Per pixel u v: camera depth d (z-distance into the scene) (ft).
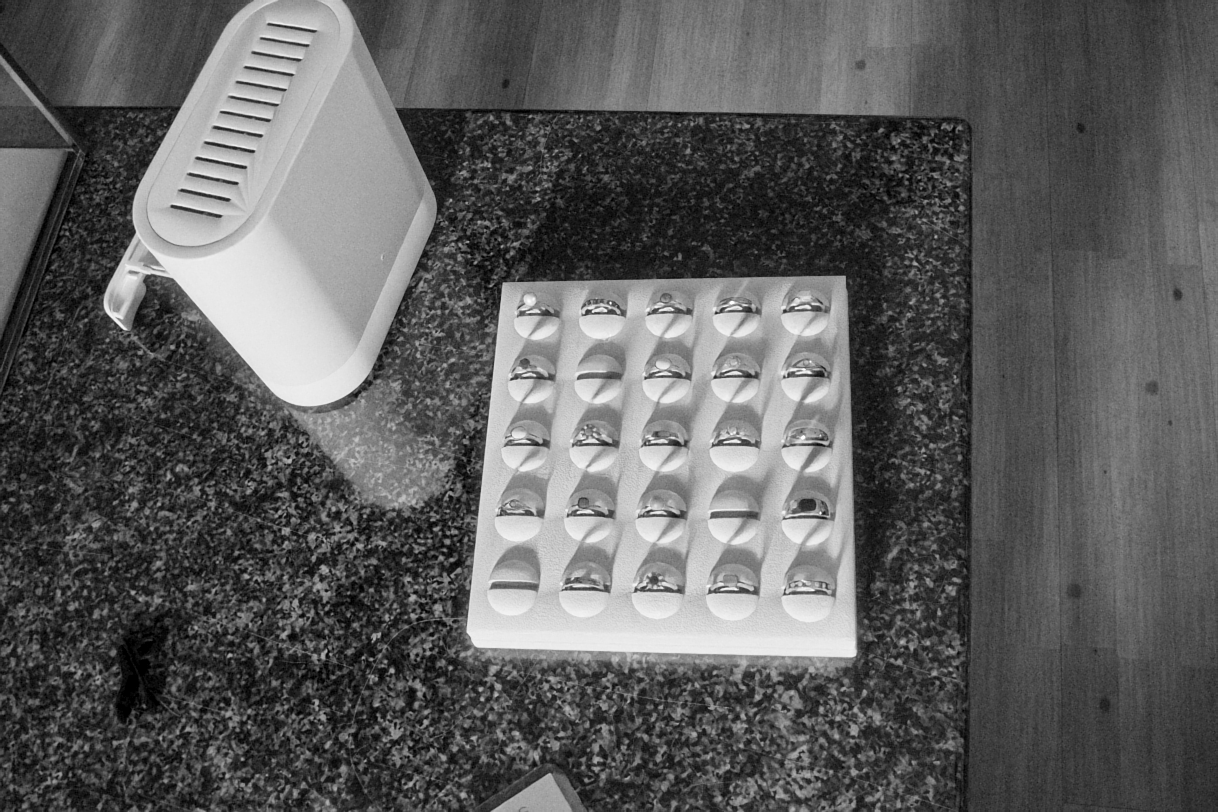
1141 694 4.689
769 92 6.159
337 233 2.062
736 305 2.132
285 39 1.994
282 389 2.238
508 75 6.458
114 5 7.143
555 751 1.969
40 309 2.501
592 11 6.558
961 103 5.961
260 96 1.949
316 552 2.179
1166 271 5.422
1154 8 6.031
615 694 1.994
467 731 2.004
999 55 6.047
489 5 6.687
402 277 2.338
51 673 2.157
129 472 2.306
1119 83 5.875
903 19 6.229
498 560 2.028
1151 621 4.799
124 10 7.111
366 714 2.041
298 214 1.930
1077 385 5.261
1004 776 4.642
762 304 2.155
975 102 5.951
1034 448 5.173
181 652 2.137
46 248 2.561
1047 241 5.574
